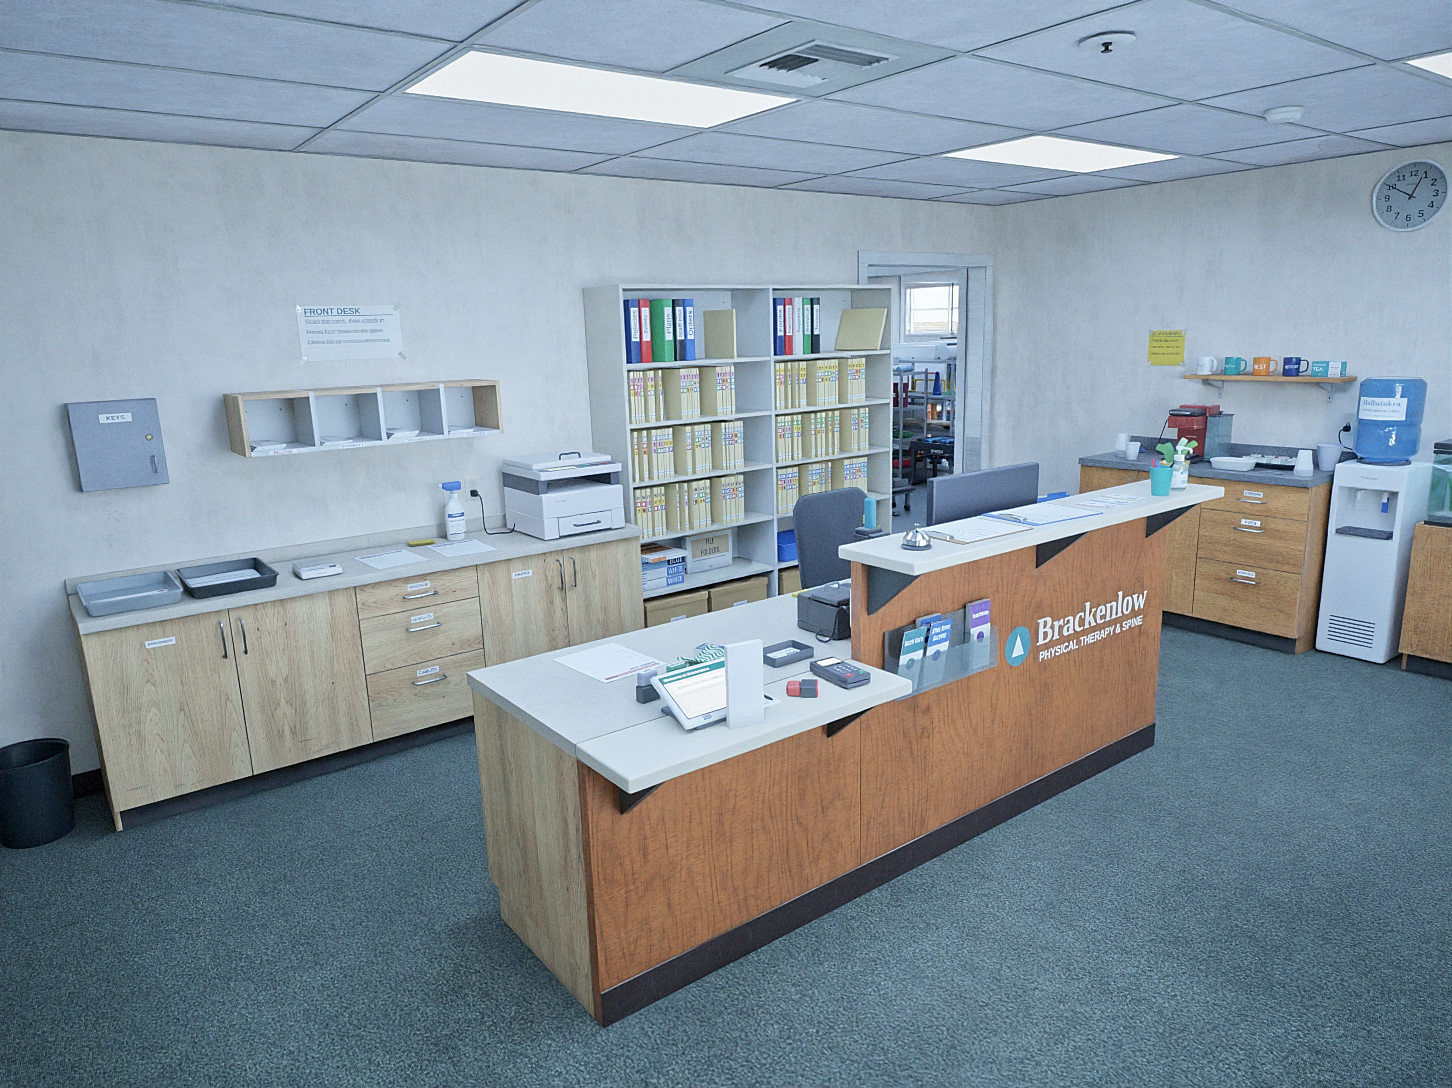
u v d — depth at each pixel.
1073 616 3.406
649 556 4.802
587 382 4.771
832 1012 2.446
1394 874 2.965
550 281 4.566
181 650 3.435
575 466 4.344
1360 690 4.397
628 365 4.510
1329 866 3.018
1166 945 2.665
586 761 2.246
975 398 6.646
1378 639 4.670
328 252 3.958
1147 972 2.558
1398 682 4.477
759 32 2.466
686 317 4.699
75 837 3.436
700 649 2.921
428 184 4.155
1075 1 2.299
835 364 5.303
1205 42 2.684
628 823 2.363
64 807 3.433
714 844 2.546
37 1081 2.298
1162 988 2.496
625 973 2.434
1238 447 5.372
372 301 4.094
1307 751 3.807
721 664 2.502
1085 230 5.910
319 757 3.863
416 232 4.157
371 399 3.965
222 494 3.866
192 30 2.310
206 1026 2.465
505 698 2.580
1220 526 5.009
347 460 4.137
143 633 3.354
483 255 4.351
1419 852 3.080
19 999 2.590
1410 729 3.976
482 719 2.743
